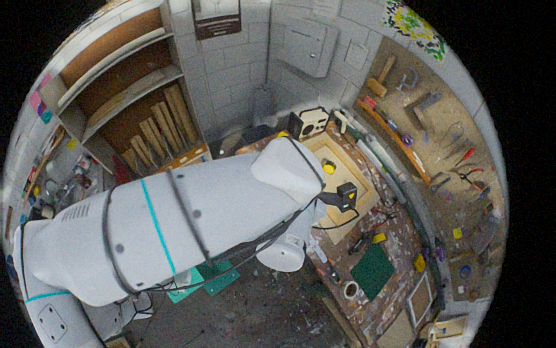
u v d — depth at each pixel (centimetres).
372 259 78.4
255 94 150.9
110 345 97.1
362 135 101.2
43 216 63.6
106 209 9.1
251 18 73.2
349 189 35.4
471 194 28.0
